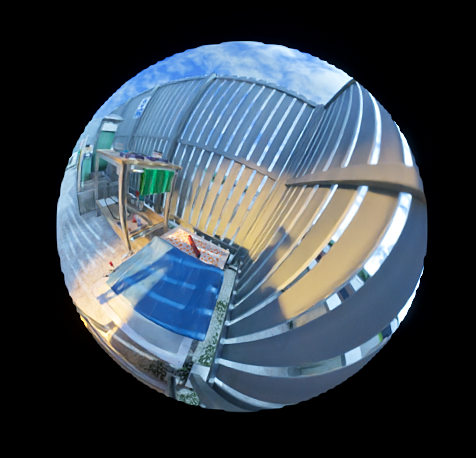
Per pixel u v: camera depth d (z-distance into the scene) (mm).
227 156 828
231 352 258
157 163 522
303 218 373
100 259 374
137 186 1105
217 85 498
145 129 741
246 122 697
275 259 439
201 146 810
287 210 575
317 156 429
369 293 67
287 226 484
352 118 144
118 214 637
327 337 82
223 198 1018
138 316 217
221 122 717
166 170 600
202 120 715
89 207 457
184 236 814
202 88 478
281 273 340
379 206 93
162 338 205
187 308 369
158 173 537
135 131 738
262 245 718
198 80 438
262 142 761
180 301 384
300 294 209
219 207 1060
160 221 943
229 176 927
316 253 238
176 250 568
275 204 880
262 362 134
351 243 143
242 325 348
